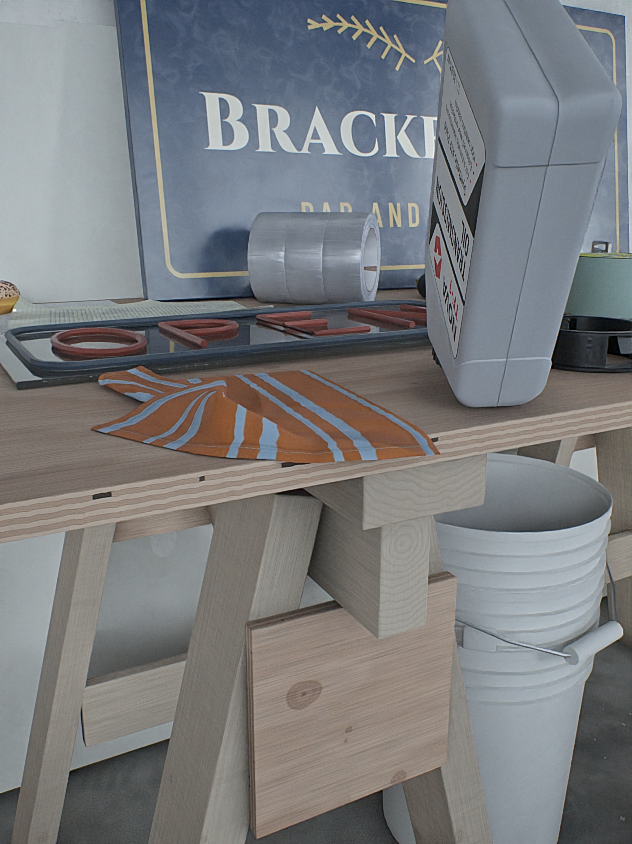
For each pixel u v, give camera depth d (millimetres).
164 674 1034
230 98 1036
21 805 1054
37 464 381
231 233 1053
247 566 535
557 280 414
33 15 952
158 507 366
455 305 454
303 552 531
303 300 987
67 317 879
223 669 550
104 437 426
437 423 457
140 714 1032
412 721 603
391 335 693
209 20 1013
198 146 1020
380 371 601
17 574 1112
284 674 534
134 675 1013
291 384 550
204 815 549
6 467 377
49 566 1133
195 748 576
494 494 1176
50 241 1026
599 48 1344
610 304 889
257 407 487
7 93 960
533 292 419
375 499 442
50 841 1015
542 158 358
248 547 537
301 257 943
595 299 896
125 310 940
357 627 554
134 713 1027
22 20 948
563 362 611
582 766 1263
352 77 1120
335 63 1105
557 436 486
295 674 538
